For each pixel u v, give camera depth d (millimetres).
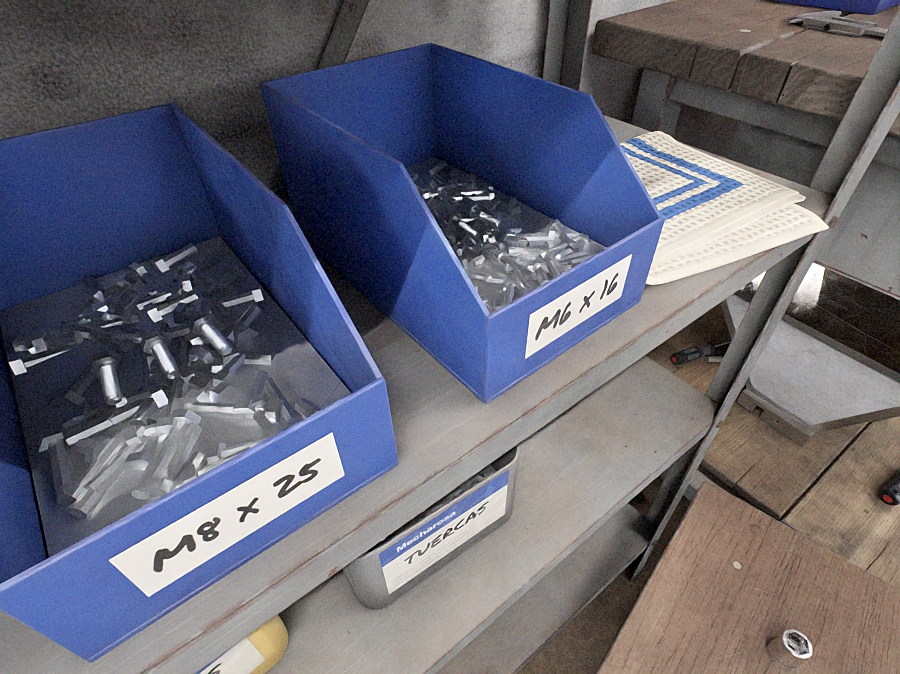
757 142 659
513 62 620
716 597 559
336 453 238
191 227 378
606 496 592
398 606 510
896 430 1014
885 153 522
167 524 198
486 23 569
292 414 264
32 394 281
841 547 850
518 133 390
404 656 479
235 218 326
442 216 407
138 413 263
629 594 991
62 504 231
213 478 199
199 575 226
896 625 539
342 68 387
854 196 603
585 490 598
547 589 846
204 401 270
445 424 298
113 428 263
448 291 281
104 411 263
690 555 592
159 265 358
